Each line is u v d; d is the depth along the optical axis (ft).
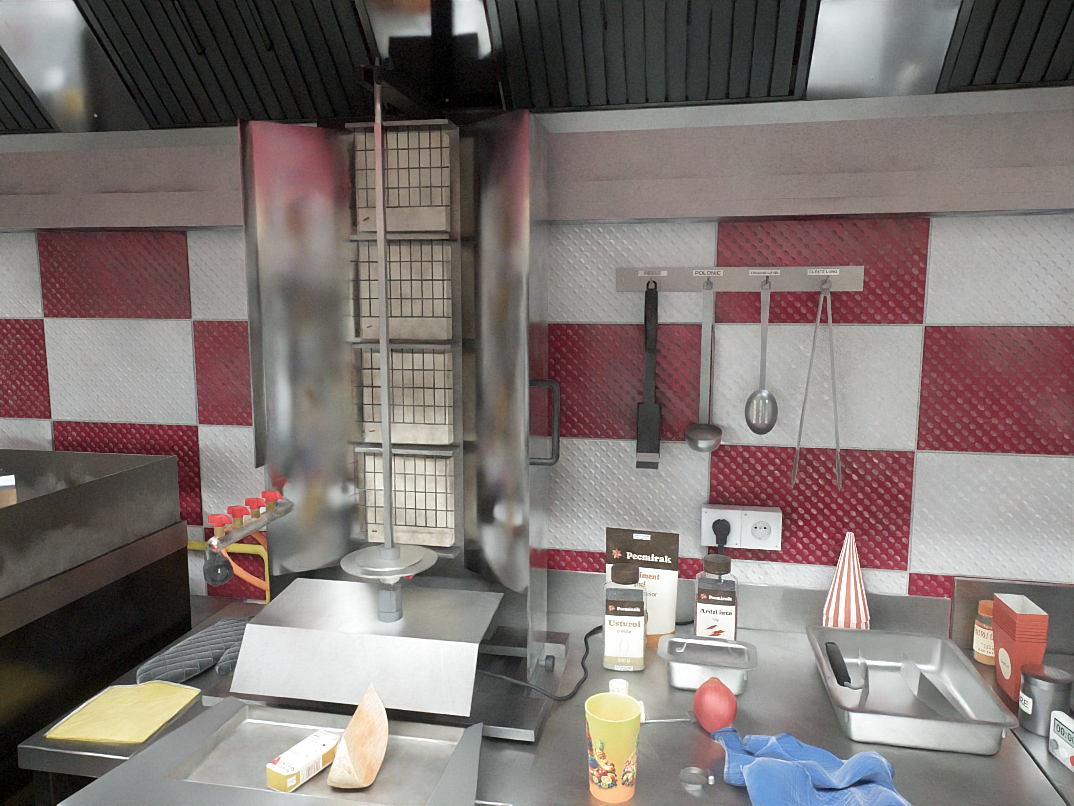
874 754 3.670
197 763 3.782
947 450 5.076
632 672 4.820
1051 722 3.987
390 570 4.068
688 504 5.449
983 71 4.286
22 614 4.187
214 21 4.675
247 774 3.719
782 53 4.352
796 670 4.856
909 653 4.884
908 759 3.934
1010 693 4.550
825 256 5.074
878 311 5.052
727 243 5.181
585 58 4.582
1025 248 4.845
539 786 3.700
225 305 5.947
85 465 5.565
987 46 4.180
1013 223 4.841
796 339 5.172
